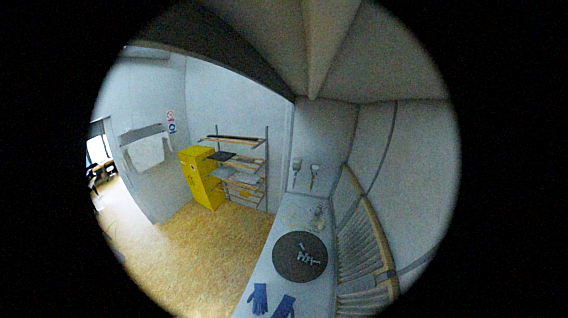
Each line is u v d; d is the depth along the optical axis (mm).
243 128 1408
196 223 1484
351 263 375
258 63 230
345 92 522
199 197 1782
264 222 1733
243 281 802
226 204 2038
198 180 1520
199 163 1431
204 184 1564
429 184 134
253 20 95
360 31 75
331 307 231
